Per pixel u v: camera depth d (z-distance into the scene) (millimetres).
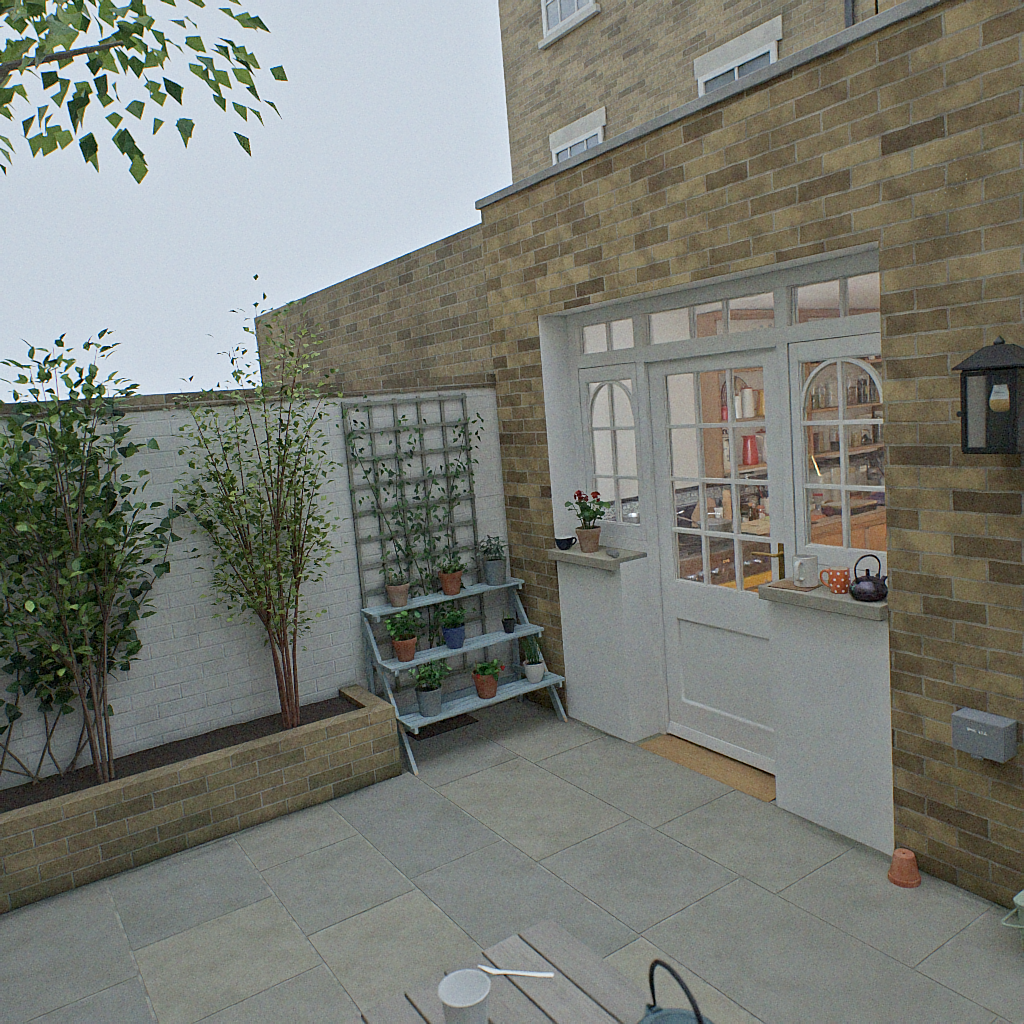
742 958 2689
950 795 2941
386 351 6262
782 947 2725
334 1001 2644
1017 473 2609
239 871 3457
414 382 4677
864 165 2886
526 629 4829
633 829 3533
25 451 3368
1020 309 2537
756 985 2564
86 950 3010
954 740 2806
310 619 4375
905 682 3025
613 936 2849
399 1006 1551
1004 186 2527
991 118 2531
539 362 4592
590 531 4456
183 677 4082
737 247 3380
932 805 3004
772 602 3495
